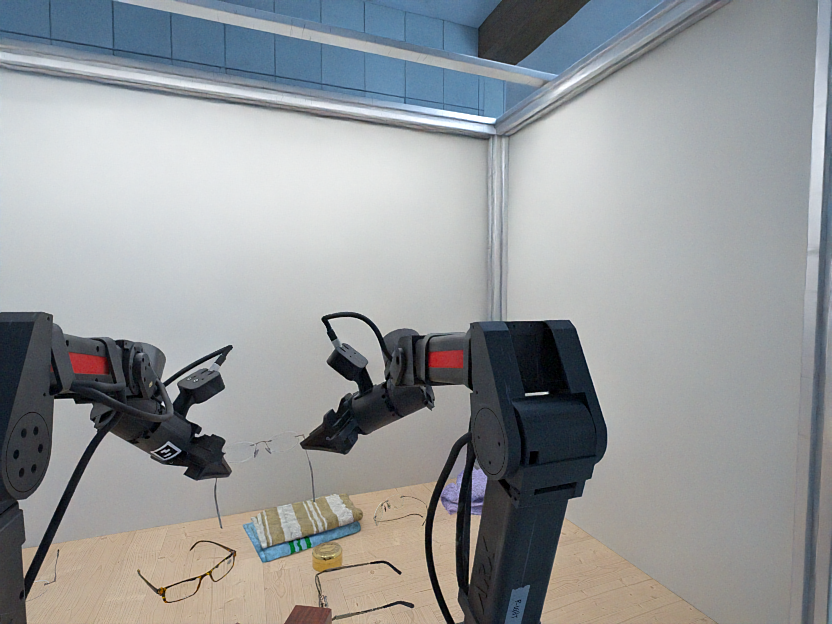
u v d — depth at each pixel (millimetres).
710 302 691
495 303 1214
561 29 1798
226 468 659
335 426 602
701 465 710
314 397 1089
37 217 875
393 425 1167
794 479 590
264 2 1507
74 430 915
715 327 685
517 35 1587
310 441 649
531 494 323
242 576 806
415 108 1103
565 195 997
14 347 280
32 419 285
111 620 696
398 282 1152
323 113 1054
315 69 1576
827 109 516
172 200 958
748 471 644
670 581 767
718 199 676
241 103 997
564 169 999
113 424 436
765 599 626
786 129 590
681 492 744
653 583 787
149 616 705
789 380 593
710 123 686
